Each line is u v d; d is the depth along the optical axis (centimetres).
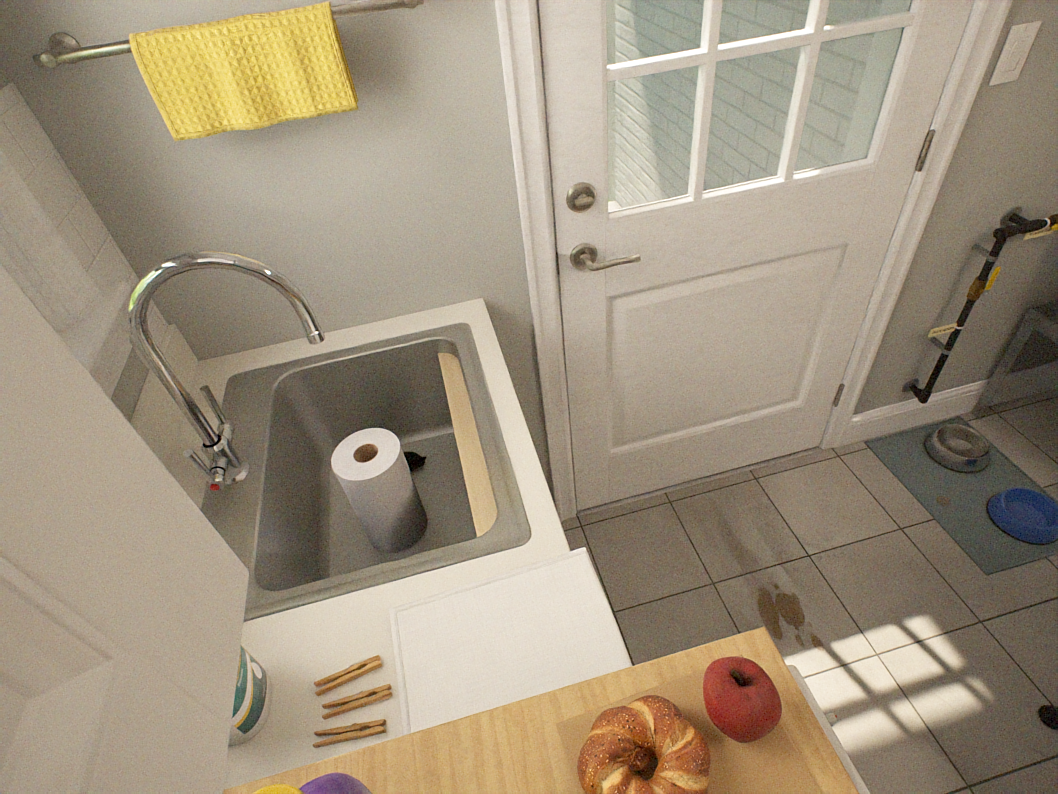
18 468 12.0
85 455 14.1
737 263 146.5
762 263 150.5
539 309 138.7
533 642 75.1
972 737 141.3
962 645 156.5
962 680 150.5
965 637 157.9
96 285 98.3
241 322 124.1
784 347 171.1
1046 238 167.4
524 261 131.2
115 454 15.3
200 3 88.9
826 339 172.8
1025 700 145.9
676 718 53.3
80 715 12.4
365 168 110.1
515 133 111.0
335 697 72.9
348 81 92.6
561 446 172.9
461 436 108.6
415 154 110.7
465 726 57.8
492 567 83.9
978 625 159.8
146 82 86.4
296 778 55.9
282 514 104.5
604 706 57.8
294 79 90.5
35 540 11.9
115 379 96.3
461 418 112.0
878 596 168.2
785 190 136.1
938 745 140.8
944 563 173.5
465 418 111.9
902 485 194.2
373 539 115.9
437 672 73.5
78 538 13.2
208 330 123.5
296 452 120.9
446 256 125.8
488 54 102.8
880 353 182.7
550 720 57.4
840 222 146.0
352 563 116.8
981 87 130.8
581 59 107.2
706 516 192.9
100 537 13.9
